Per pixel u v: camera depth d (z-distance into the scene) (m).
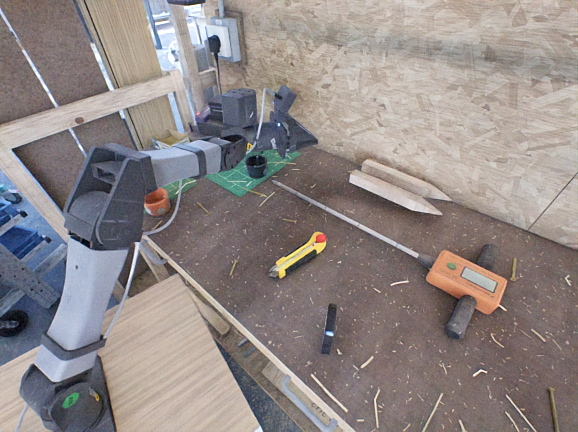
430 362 0.480
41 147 0.893
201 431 0.457
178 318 0.599
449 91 0.640
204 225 0.739
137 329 0.585
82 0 0.788
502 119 0.602
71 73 0.854
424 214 0.739
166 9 7.198
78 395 0.404
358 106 0.812
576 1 0.453
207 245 0.689
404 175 0.758
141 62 0.987
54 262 1.477
